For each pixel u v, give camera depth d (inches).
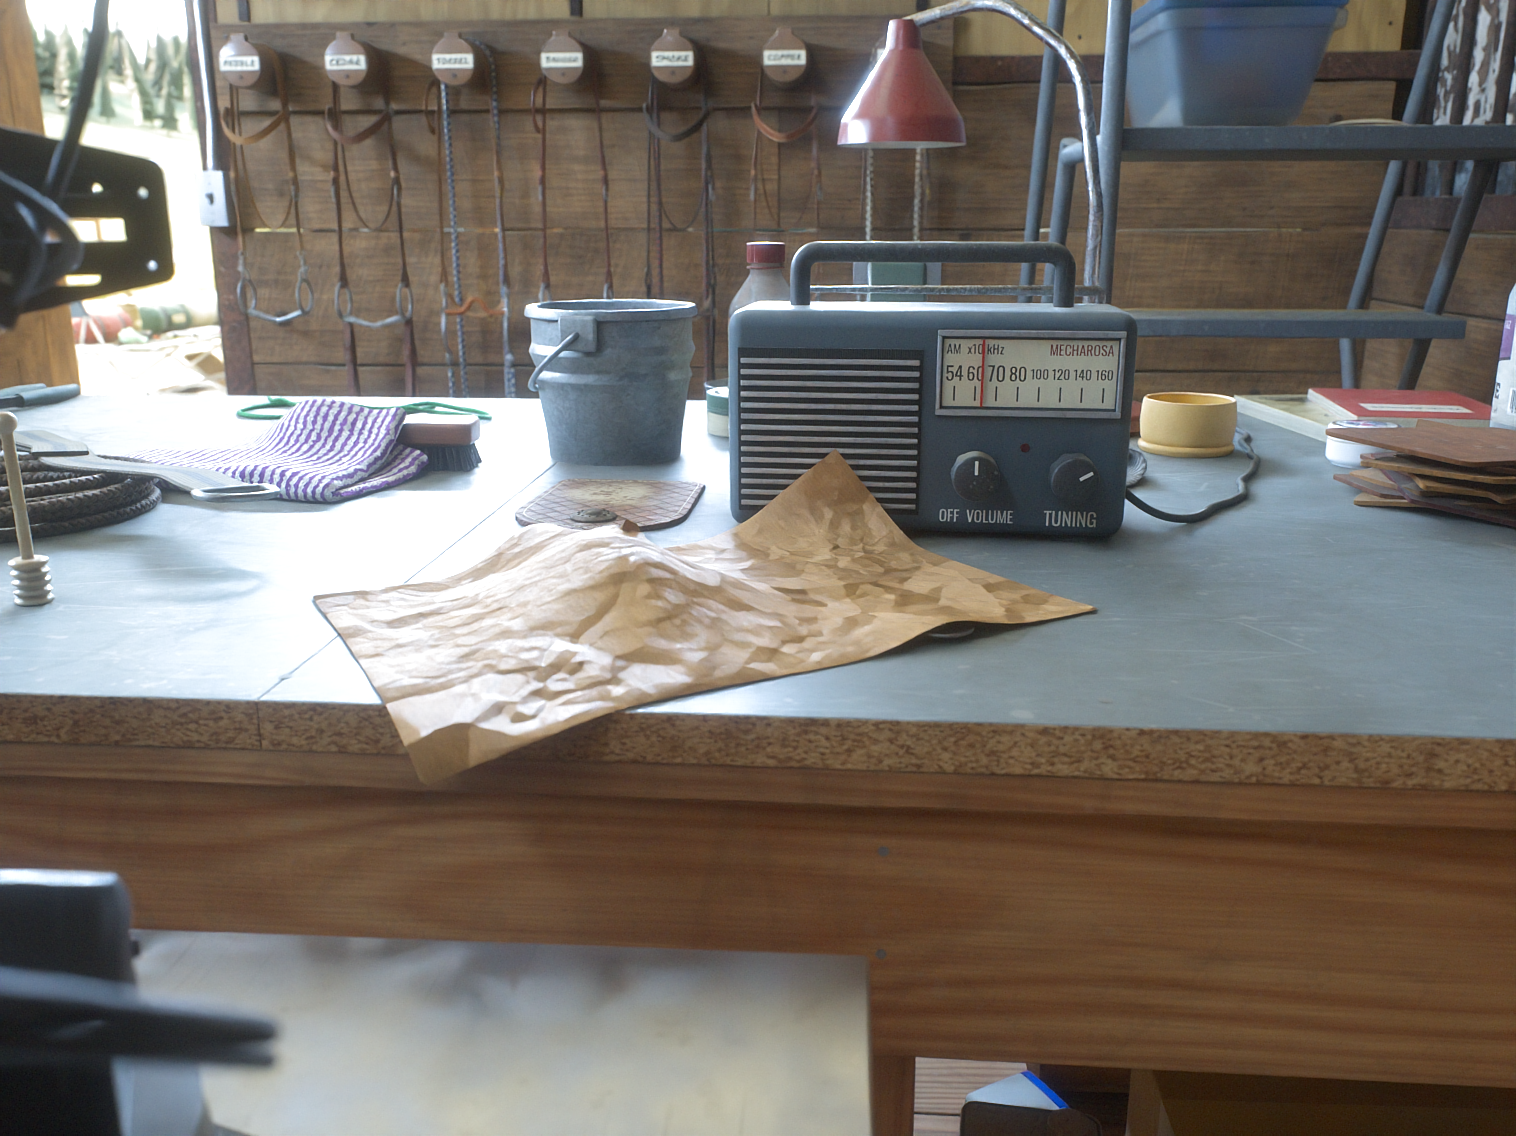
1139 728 21.91
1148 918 23.69
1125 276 102.78
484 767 23.17
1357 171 99.36
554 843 24.30
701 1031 19.34
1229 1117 40.10
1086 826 23.31
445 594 29.05
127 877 25.29
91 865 25.28
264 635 26.73
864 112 52.59
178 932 22.03
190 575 31.20
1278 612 28.20
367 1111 17.62
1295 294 102.07
